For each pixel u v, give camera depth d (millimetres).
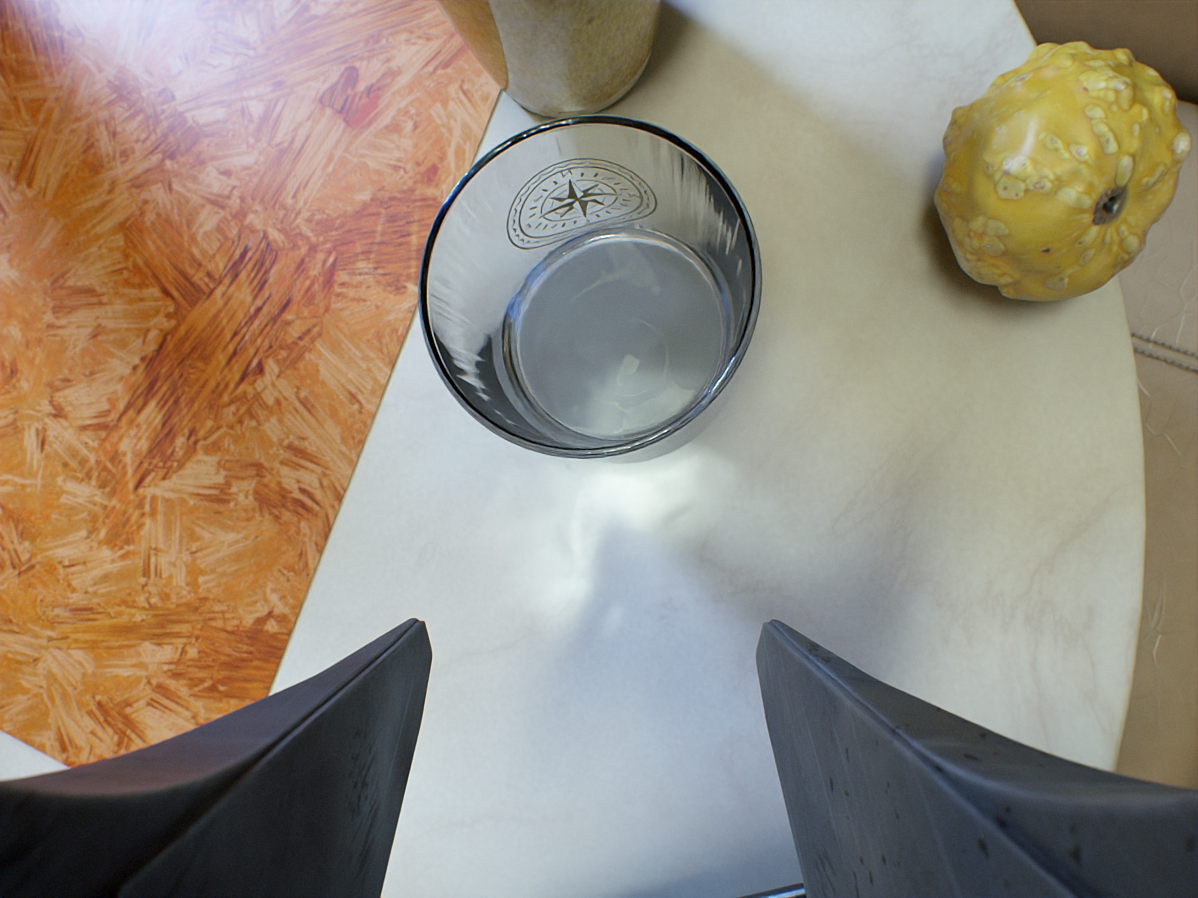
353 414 296
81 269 318
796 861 263
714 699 270
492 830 280
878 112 269
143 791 60
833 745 105
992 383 260
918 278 265
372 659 115
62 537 314
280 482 299
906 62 269
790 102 274
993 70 264
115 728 306
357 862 108
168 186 313
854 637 263
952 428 261
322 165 302
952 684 257
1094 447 254
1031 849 62
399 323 294
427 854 284
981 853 67
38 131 324
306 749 89
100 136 319
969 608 258
